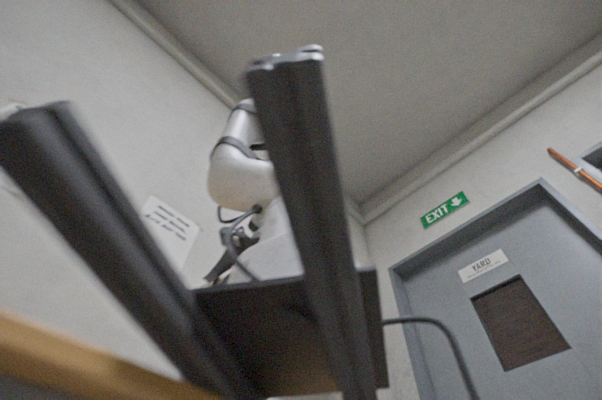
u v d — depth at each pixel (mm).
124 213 176
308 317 242
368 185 2708
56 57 1191
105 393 216
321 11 1965
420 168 2524
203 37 2053
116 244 166
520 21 1989
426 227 2073
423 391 1469
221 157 449
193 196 1308
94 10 1554
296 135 135
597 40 1999
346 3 1939
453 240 1935
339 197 147
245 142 522
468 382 222
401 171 2626
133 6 1876
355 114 2348
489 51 2091
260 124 127
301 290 231
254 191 436
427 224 2082
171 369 848
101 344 762
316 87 118
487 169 2010
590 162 1618
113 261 173
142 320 204
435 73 2174
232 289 231
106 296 833
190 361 244
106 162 167
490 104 2296
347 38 2052
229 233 320
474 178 2044
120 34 1601
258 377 308
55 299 746
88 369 207
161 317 202
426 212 2175
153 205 1125
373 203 2704
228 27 2019
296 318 240
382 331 261
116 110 1264
